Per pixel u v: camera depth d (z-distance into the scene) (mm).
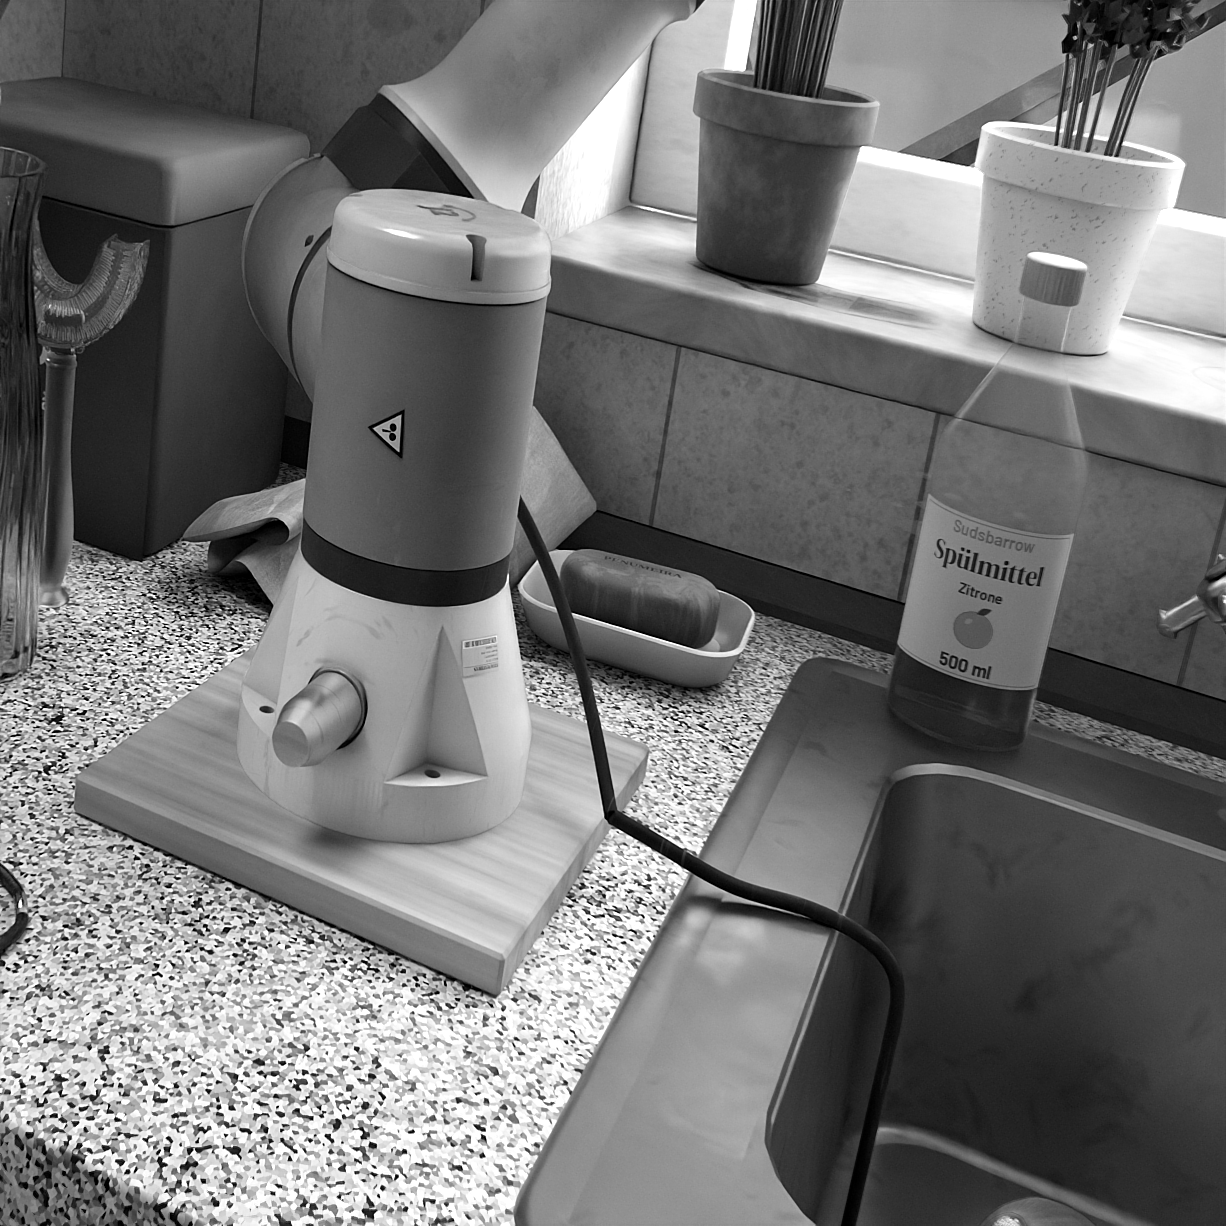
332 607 674
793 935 679
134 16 1102
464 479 653
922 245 1110
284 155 979
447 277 628
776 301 971
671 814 759
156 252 881
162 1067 562
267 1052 576
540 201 1013
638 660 876
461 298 629
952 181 1094
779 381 965
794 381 961
